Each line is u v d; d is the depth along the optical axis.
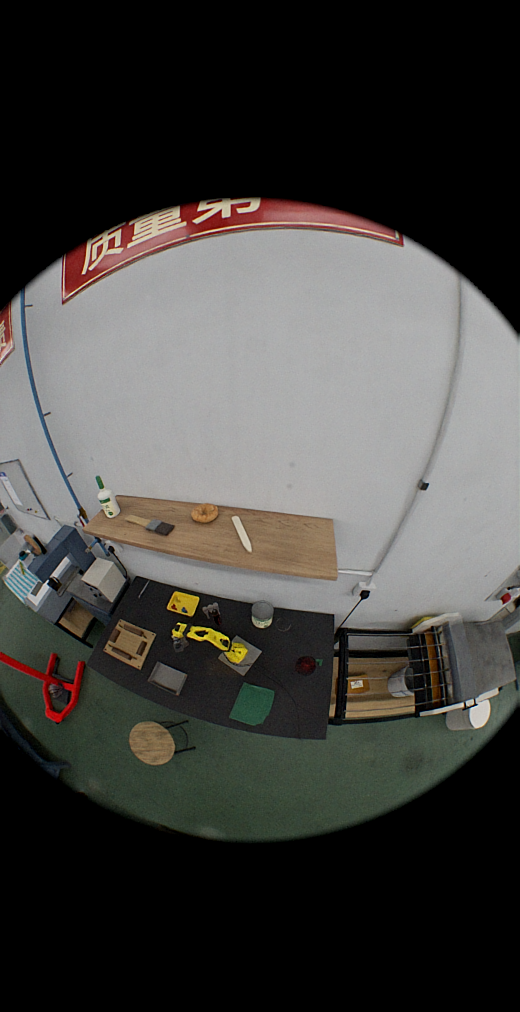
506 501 0.436
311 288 0.282
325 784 0.690
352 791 0.585
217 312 0.358
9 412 0.626
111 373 0.493
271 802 0.609
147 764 0.797
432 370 0.323
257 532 0.650
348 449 0.533
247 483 0.680
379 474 0.554
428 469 0.477
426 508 0.575
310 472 0.607
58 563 0.923
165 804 0.522
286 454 0.587
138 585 1.262
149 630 1.030
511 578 0.624
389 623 1.114
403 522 0.615
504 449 0.345
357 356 0.370
